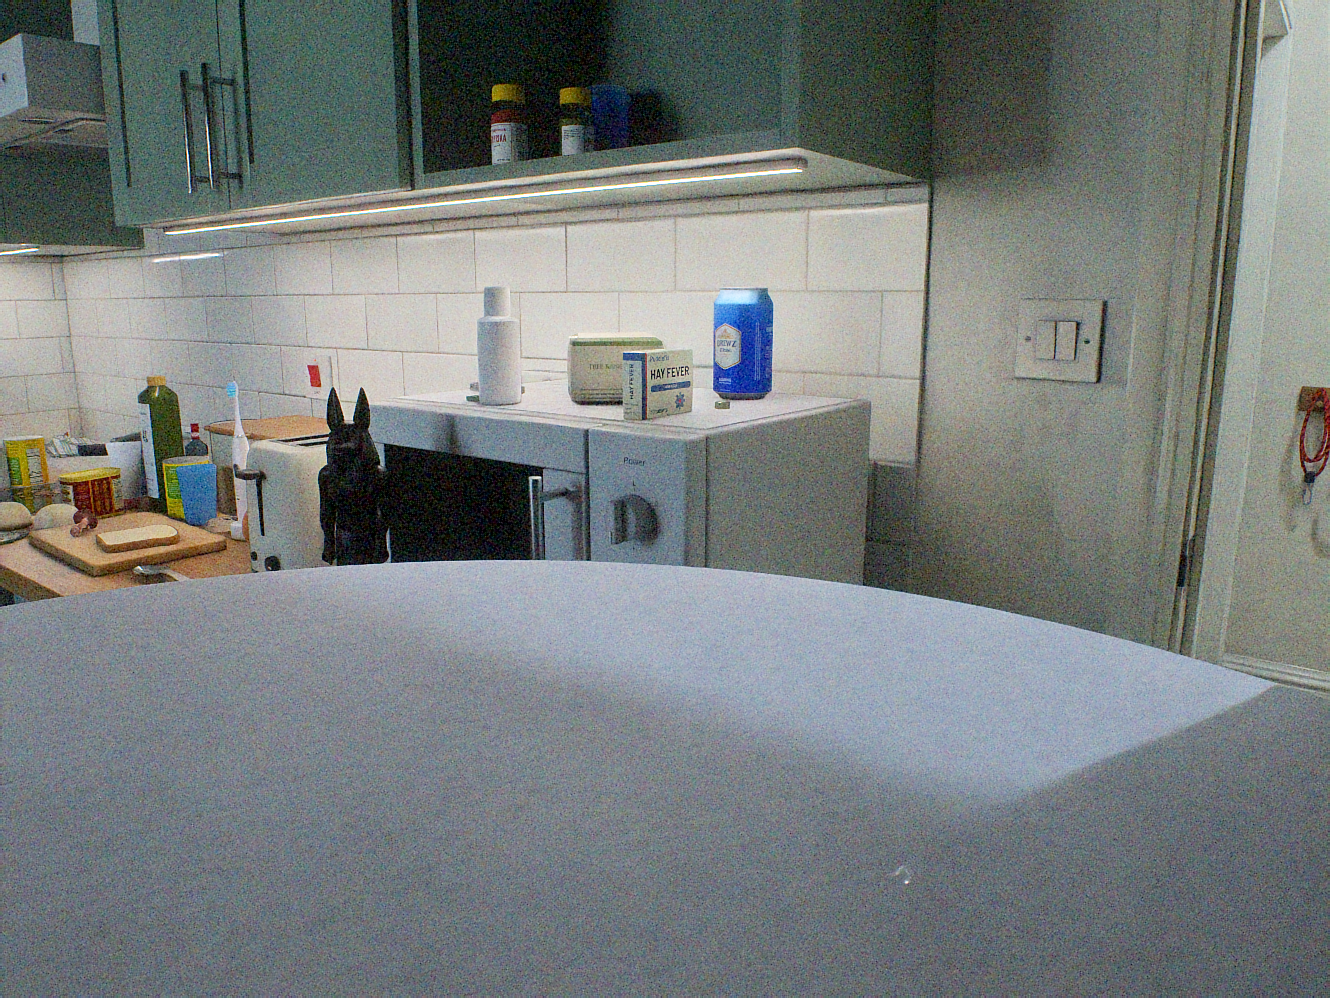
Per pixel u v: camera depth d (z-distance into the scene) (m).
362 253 1.659
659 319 1.281
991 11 0.960
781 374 1.178
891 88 0.925
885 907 0.262
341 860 0.284
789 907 0.263
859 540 1.064
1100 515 0.979
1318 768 0.335
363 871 0.279
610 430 0.823
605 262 1.322
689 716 0.385
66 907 0.259
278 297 1.848
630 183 0.979
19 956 0.238
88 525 1.517
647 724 0.378
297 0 1.169
